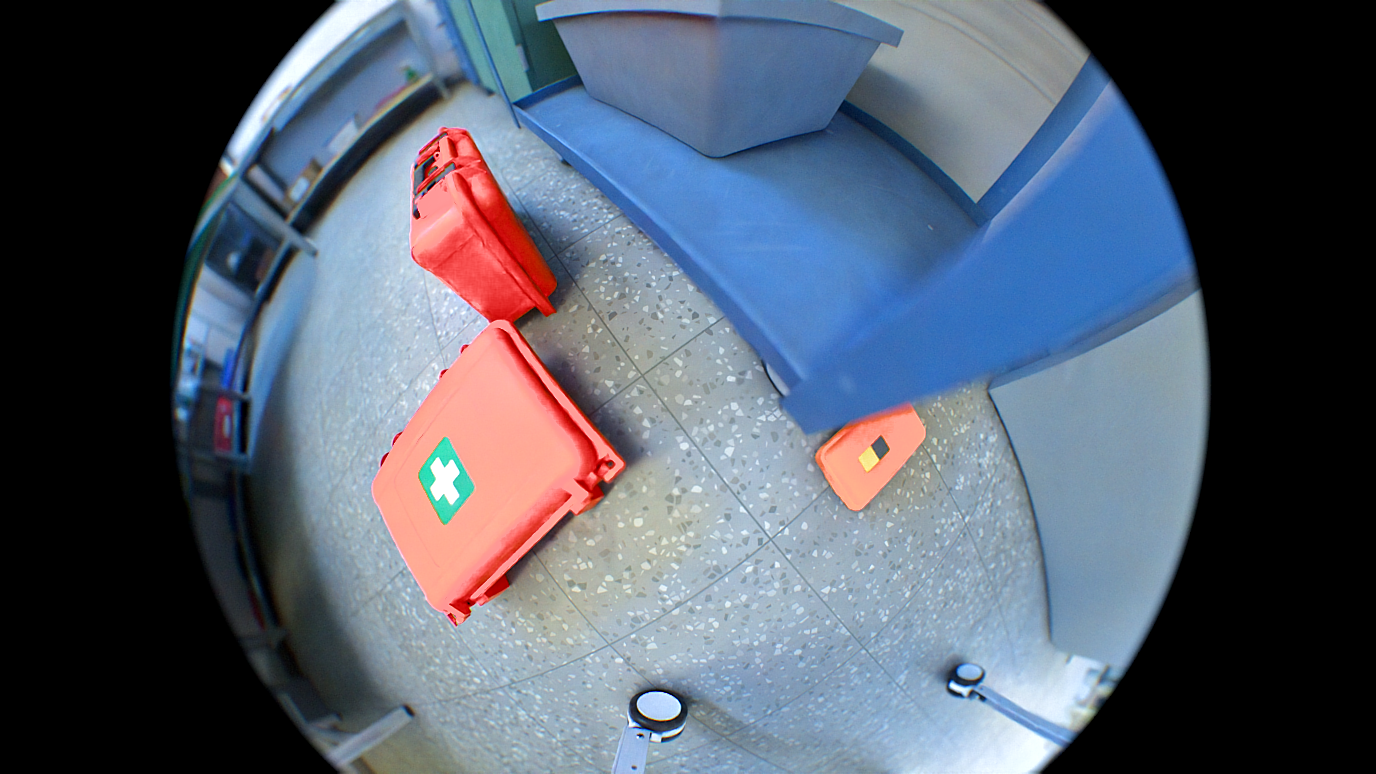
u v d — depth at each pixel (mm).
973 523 303
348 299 417
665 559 308
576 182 457
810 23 102
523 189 461
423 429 234
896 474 330
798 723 230
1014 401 298
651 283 395
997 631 231
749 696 252
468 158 194
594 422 348
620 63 204
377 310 400
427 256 187
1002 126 144
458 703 208
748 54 136
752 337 208
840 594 291
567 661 264
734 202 248
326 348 383
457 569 199
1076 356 159
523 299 330
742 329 214
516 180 471
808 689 250
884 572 296
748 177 259
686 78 174
